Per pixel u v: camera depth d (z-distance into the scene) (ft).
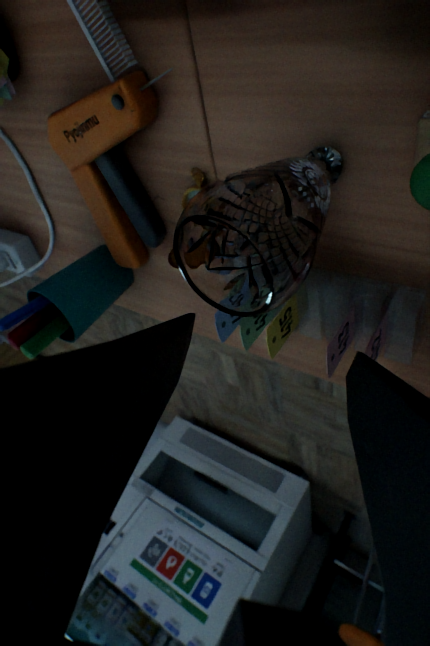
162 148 1.081
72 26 1.000
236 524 8.492
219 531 7.527
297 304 1.053
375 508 0.312
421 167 0.573
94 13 0.943
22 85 1.235
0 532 0.164
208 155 1.014
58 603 0.238
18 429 0.165
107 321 9.111
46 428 0.170
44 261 1.736
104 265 1.448
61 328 1.377
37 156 1.419
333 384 6.100
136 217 1.213
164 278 1.446
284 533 7.399
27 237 1.819
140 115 0.957
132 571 7.263
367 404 0.347
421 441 0.269
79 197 1.430
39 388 0.199
